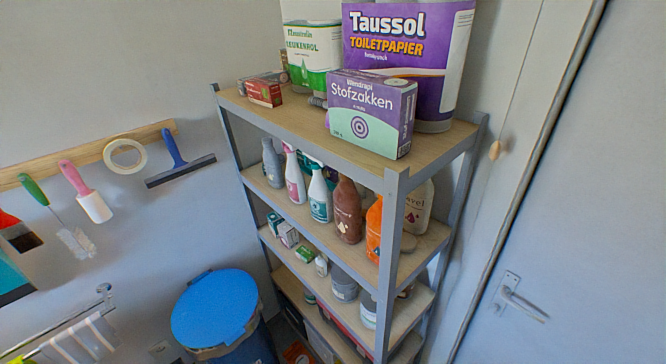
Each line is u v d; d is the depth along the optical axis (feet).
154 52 2.885
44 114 2.525
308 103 2.877
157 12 2.774
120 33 2.652
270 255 5.336
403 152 1.881
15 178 2.521
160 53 2.923
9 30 2.207
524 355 3.281
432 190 2.565
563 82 1.789
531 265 2.725
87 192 2.791
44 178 2.698
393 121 1.728
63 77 2.512
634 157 1.844
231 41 3.345
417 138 2.110
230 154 3.927
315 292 3.719
